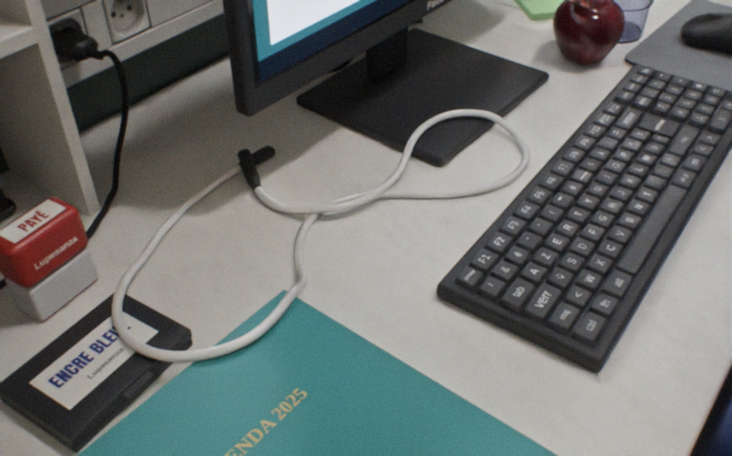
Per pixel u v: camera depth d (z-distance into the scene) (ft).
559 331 1.765
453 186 2.286
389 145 2.457
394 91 2.648
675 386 1.705
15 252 1.704
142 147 2.450
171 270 2.001
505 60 2.825
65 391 1.624
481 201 2.228
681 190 2.157
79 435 1.554
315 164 2.375
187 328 1.765
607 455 1.568
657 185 2.176
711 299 1.916
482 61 2.819
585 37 2.720
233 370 1.648
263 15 1.835
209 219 2.165
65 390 1.626
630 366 1.749
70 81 2.233
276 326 1.748
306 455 1.485
